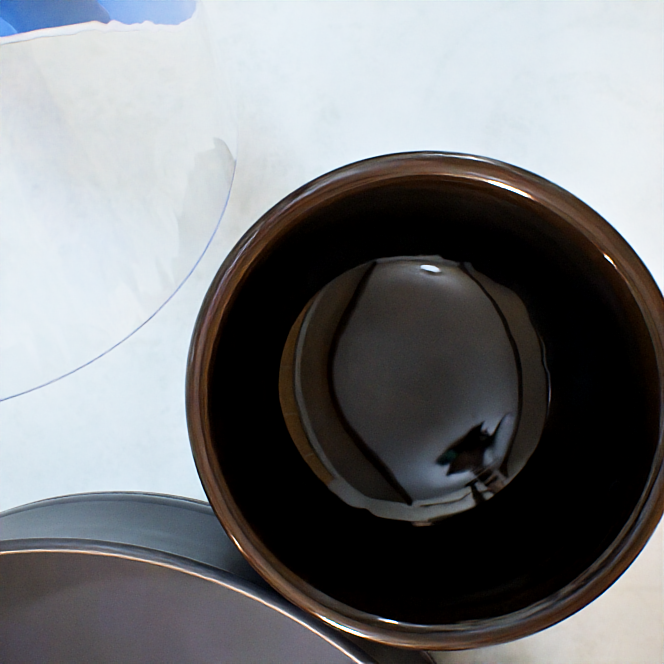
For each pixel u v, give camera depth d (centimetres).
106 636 23.2
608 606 22.0
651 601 21.9
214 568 17.4
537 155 22.8
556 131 22.7
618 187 22.5
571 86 22.8
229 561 18.9
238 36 24.0
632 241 22.4
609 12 22.7
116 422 23.9
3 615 23.6
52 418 24.1
